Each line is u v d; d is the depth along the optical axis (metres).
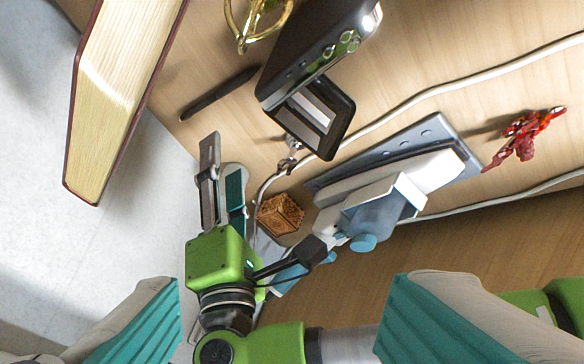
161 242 0.599
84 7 0.454
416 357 0.073
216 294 0.347
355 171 0.480
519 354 0.051
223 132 0.522
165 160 0.585
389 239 0.585
